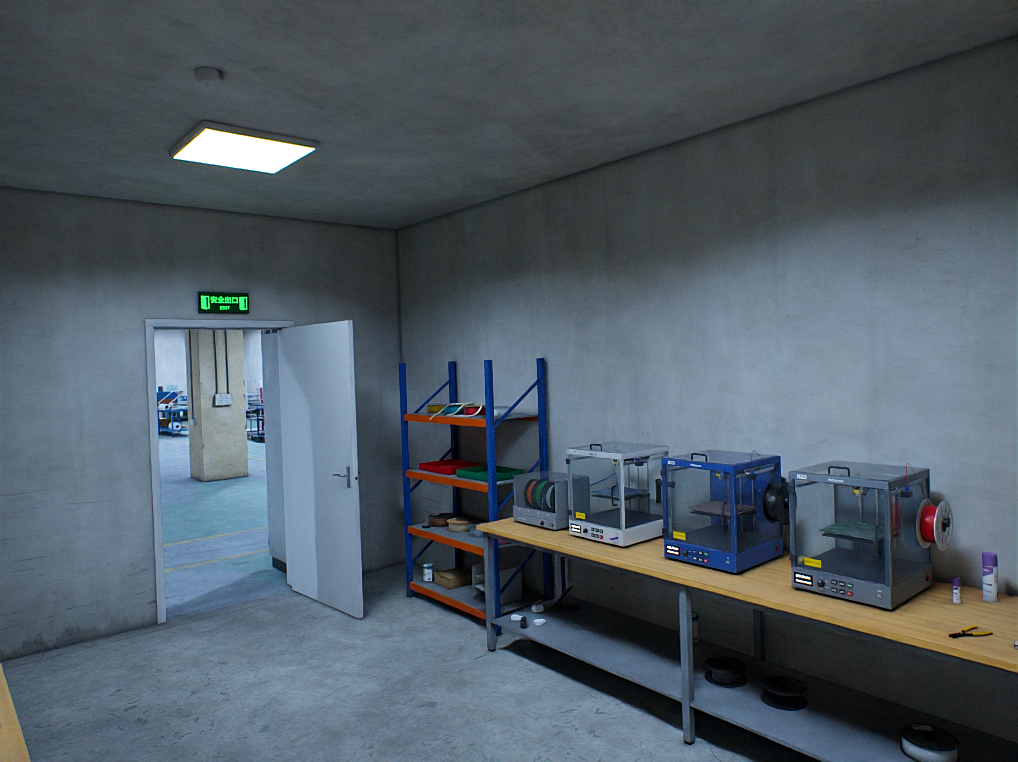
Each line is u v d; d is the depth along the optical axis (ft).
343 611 16.664
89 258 15.576
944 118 9.696
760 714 10.093
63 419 15.233
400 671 13.405
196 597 18.201
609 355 14.528
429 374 19.640
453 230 18.526
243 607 17.314
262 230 18.092
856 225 10.649
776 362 11.718
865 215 10.543
